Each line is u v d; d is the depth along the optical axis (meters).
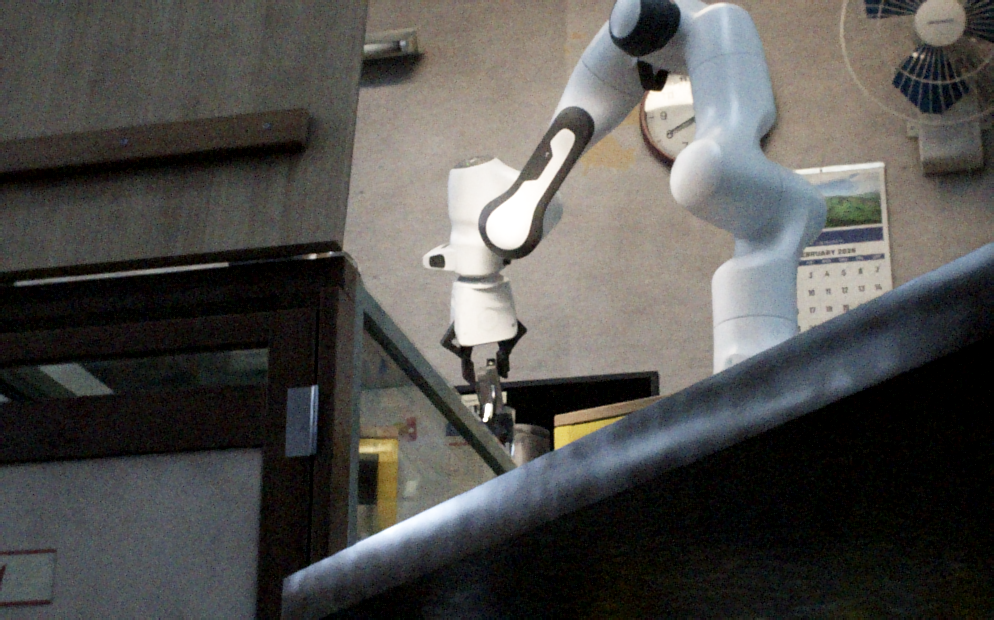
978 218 4.198
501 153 4.537
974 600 1.127
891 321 0.767
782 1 4.491
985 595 1.115
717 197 2.552
